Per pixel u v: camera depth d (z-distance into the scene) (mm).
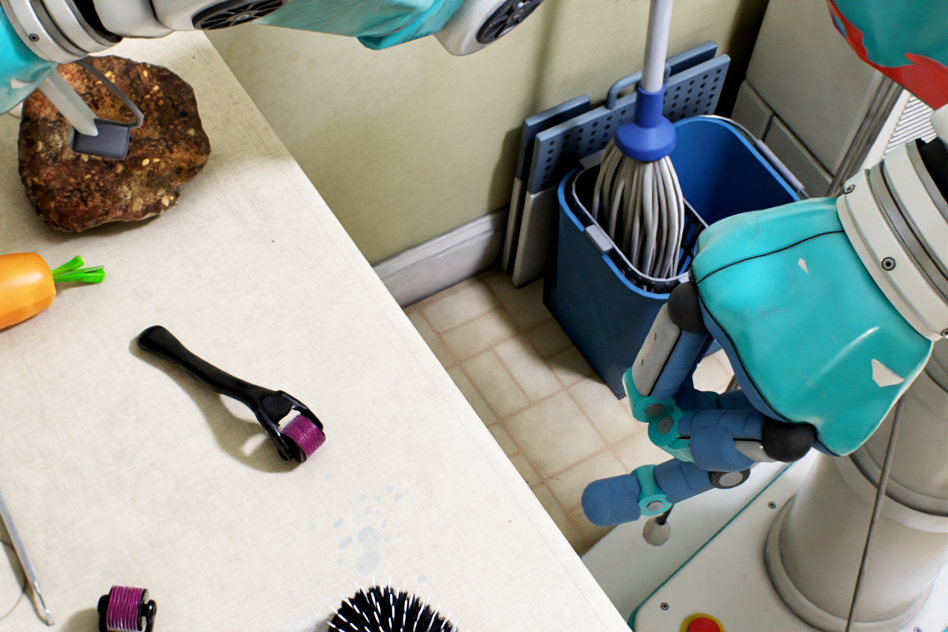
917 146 472
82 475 838
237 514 833
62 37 629
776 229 461
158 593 803
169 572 810
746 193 1945
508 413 1953
